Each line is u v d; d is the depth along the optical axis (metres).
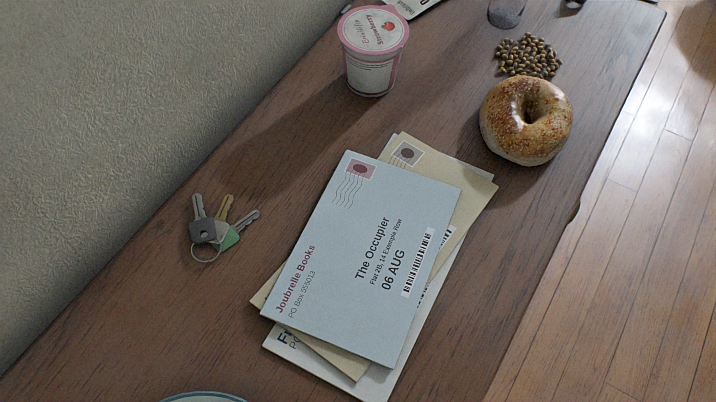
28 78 0.354
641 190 1.503
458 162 0.543
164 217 0.507
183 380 0.432
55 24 0.353
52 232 0.436
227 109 0.572
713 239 1.430
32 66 0.353
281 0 0.565
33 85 0.360
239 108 0.591
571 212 0.521
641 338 1.290
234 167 0.537
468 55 0.623
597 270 1.377
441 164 0.538
